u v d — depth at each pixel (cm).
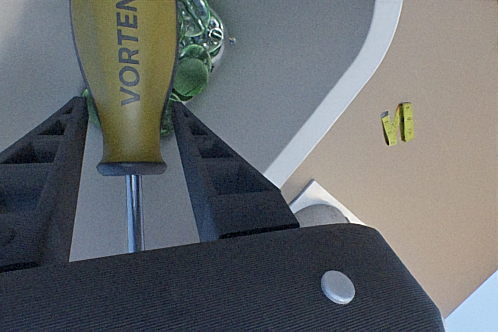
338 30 20.1
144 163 9.8
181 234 22.9
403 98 58.2
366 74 17.8
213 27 39.2
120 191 30.1
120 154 9.7
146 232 25.2
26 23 17.8
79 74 33.5
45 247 5.0
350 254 5.3
